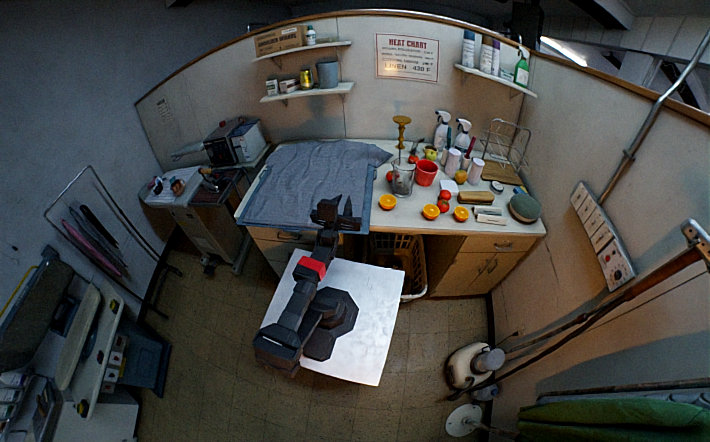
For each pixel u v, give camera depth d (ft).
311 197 3.134
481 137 3.774
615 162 0.827
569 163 1.795
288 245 3.557
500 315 3.677
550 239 2.386
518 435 0.896
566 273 1.820
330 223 1.939
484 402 2.674
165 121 3.839
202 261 5.536
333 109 3.876
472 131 3.728
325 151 3.960
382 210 2.963
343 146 4.046
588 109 1.076
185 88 3.189
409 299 4.519
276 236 3.401
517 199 2.622
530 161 2.986
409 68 3.006
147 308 4.261
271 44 2.354
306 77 2.975
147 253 4.765
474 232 2.670
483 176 3.330
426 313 4.639
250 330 4.427
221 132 3.526
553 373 1.298
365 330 2.285
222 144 3.530
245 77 3.264
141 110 3.320
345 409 3.134
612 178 0.886
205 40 5.007
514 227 2.613
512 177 3.332
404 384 3.489
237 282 5.352
